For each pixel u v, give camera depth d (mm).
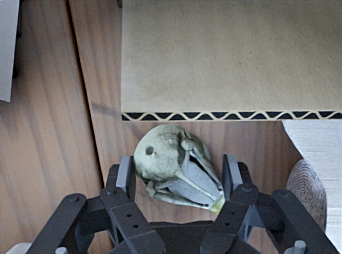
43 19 212
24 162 241
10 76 208
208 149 251
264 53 117
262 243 284
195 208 267
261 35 122
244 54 116
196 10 128
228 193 213
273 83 109
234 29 123
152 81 106
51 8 210
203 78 108
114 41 220
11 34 200
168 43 116
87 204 190
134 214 171
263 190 267
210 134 247
